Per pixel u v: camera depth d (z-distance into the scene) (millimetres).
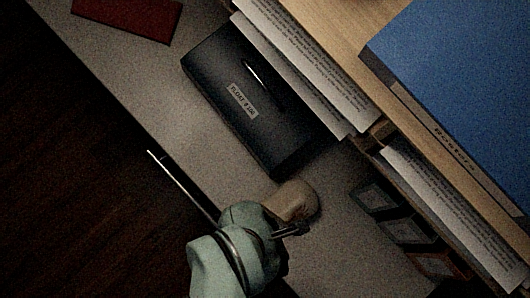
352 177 1485
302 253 1467
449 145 810
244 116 1396
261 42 1065
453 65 791
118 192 2359
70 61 2395
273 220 1151
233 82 1401
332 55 837
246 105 1398
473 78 791
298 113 1401
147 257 2343
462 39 795
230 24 1412
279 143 1394
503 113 788
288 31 953
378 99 834
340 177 1484
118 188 2360
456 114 785
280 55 1065
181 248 2349
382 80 829
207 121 1485
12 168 2354
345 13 842
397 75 786
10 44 2393
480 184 824
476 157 781
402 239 1364
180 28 1502
